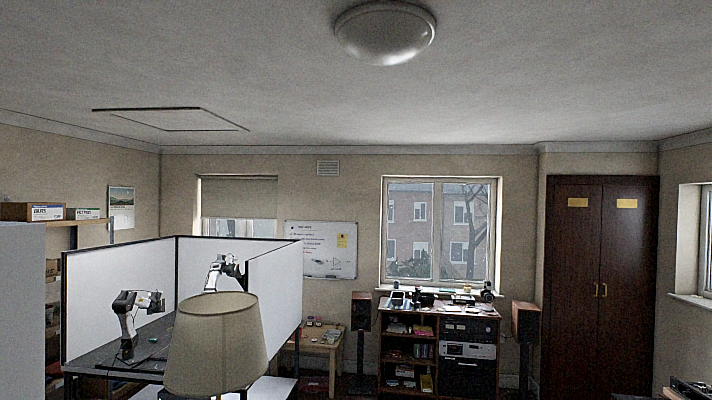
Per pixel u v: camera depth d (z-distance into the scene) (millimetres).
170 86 1680
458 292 3299
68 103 2036
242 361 1052
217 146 3575
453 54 1247
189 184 3695
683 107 1847
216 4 957
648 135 2595
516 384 3219
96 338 2286
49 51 1297
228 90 1723
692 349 2491
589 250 2931
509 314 3233
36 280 478
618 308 2905
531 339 2835
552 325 2983
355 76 1490
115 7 983
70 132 2719
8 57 1363
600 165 2932
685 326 2557
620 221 2893
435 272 3504
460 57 1272
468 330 2839
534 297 3195
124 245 2478
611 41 1123
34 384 478
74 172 2771
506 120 2221
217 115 2255
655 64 1297
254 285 1950
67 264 2074
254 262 1943
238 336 1054
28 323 468
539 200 3132
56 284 2647
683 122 2174
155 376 1960
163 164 3737
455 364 2857
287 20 1034
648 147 2865
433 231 3517
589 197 2926
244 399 1897
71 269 2100
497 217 3361
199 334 1013
